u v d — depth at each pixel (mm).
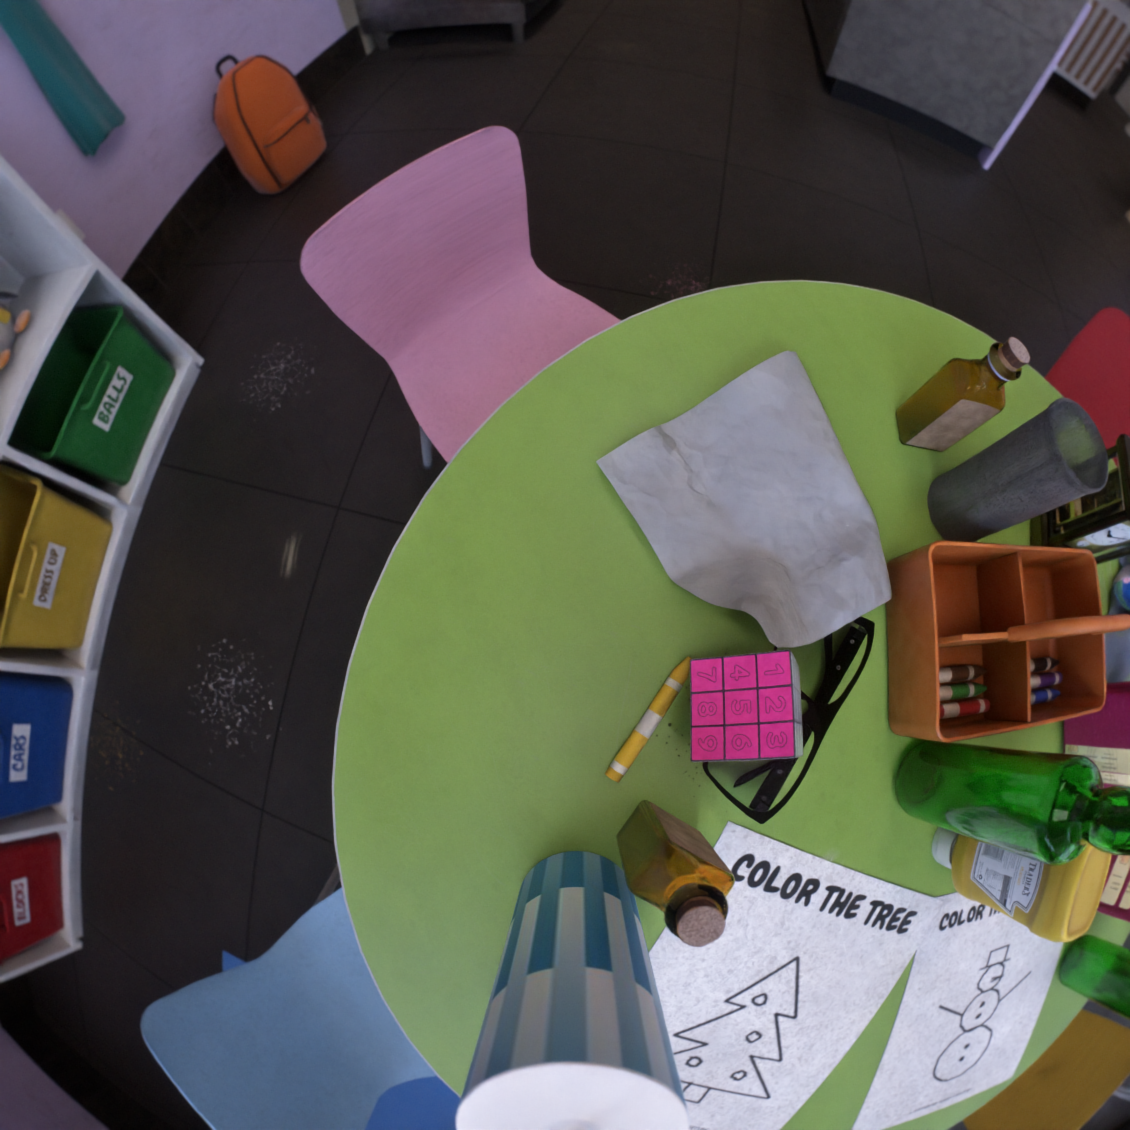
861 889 283
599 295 1001
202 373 992
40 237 480
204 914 718
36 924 536
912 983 259
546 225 1055
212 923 714
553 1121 95
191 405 972
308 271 415
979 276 1044
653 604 336
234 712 819
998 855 219
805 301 392
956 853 258
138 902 713
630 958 177
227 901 729
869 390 371
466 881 295
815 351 380
